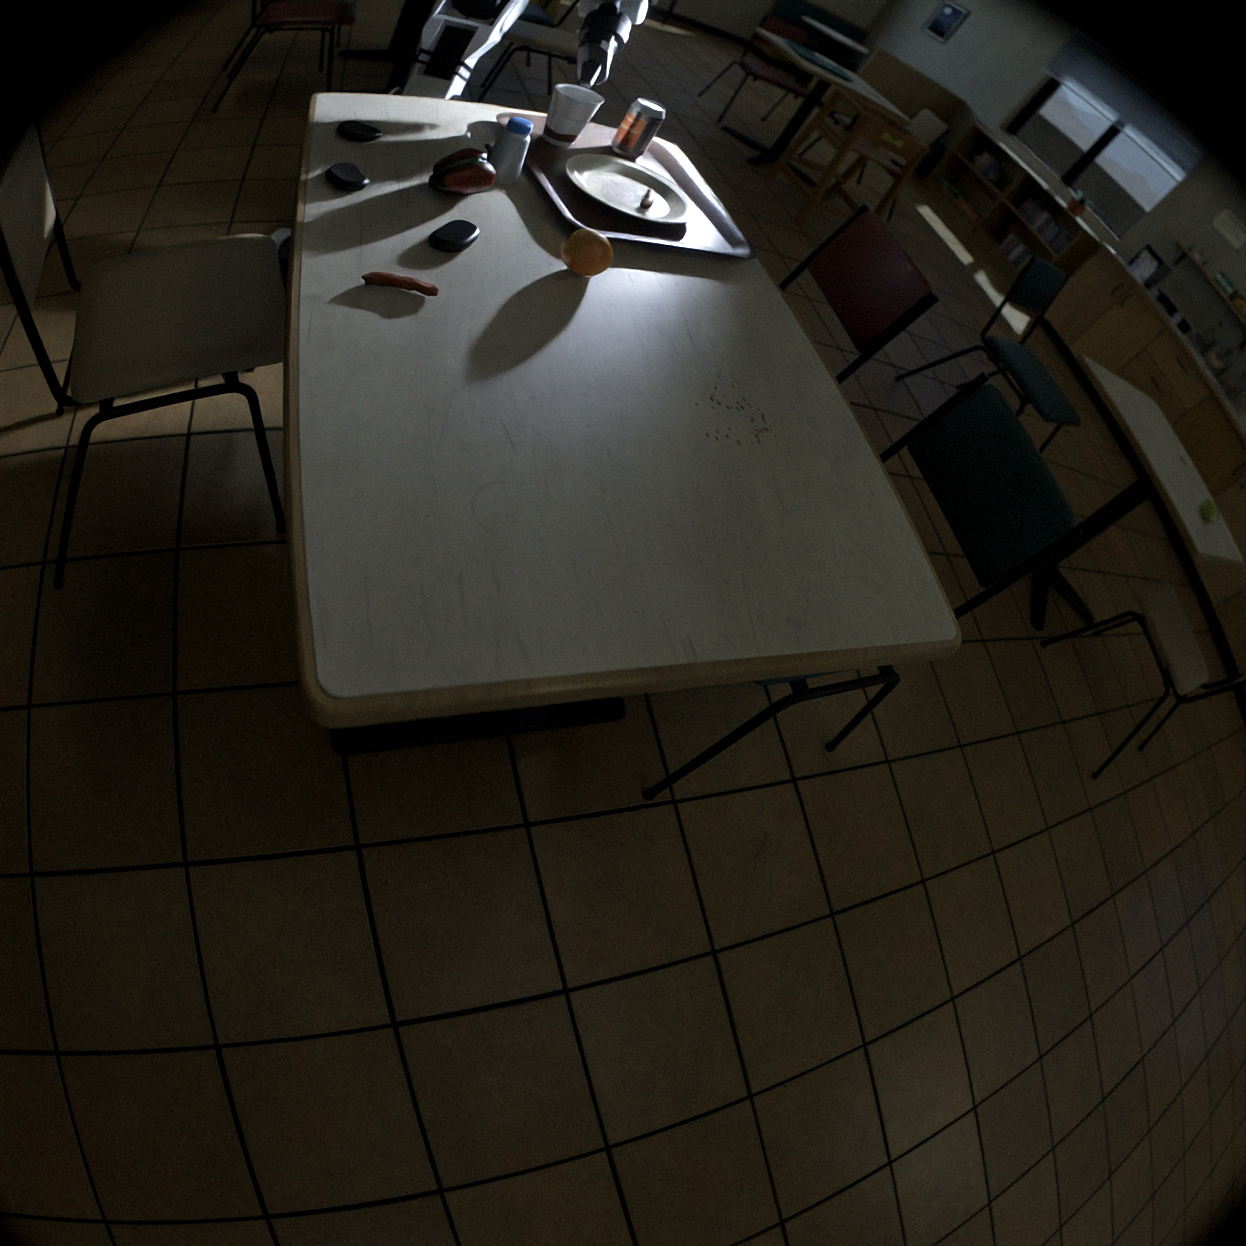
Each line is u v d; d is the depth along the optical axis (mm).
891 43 4820
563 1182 1095
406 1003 1138
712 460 803
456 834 1294
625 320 859
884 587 834
